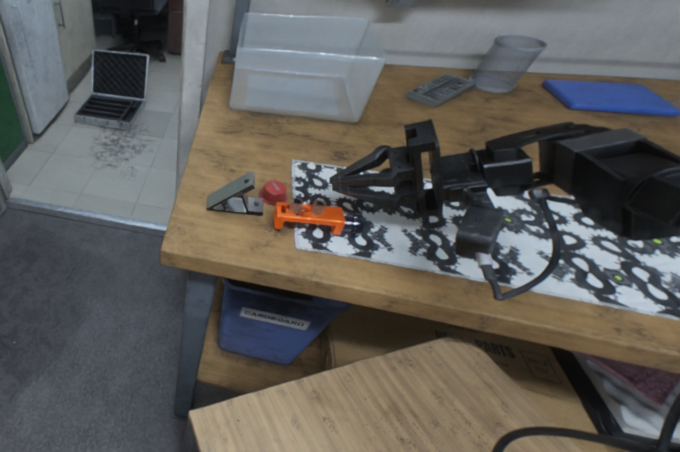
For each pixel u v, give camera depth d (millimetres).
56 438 1130
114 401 1201
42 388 1238
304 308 834
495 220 355
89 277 1558
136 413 1173
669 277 474
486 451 476
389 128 736
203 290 641
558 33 838
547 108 769
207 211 582
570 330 428
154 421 1155
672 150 656
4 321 1422
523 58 816
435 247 515
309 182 623
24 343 1355
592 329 428
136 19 3011
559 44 850
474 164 404
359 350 1035
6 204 1902
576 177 347
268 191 583
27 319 1425
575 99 764
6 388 1241
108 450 1103
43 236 1734
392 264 497
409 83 871
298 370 1085
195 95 1160
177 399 1064
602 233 527
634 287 465
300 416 507
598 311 444
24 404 1203
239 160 674
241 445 485
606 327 429
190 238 543
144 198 1903
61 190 1969
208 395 1205
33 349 1337
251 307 894
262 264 505
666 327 428
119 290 1508
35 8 2017
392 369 549
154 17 3702
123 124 2353
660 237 306
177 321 1400
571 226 537
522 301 454
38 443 1122
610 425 942
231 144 711
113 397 1210
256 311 901
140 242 1690
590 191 335
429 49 918
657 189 277
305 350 1128
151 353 1313
